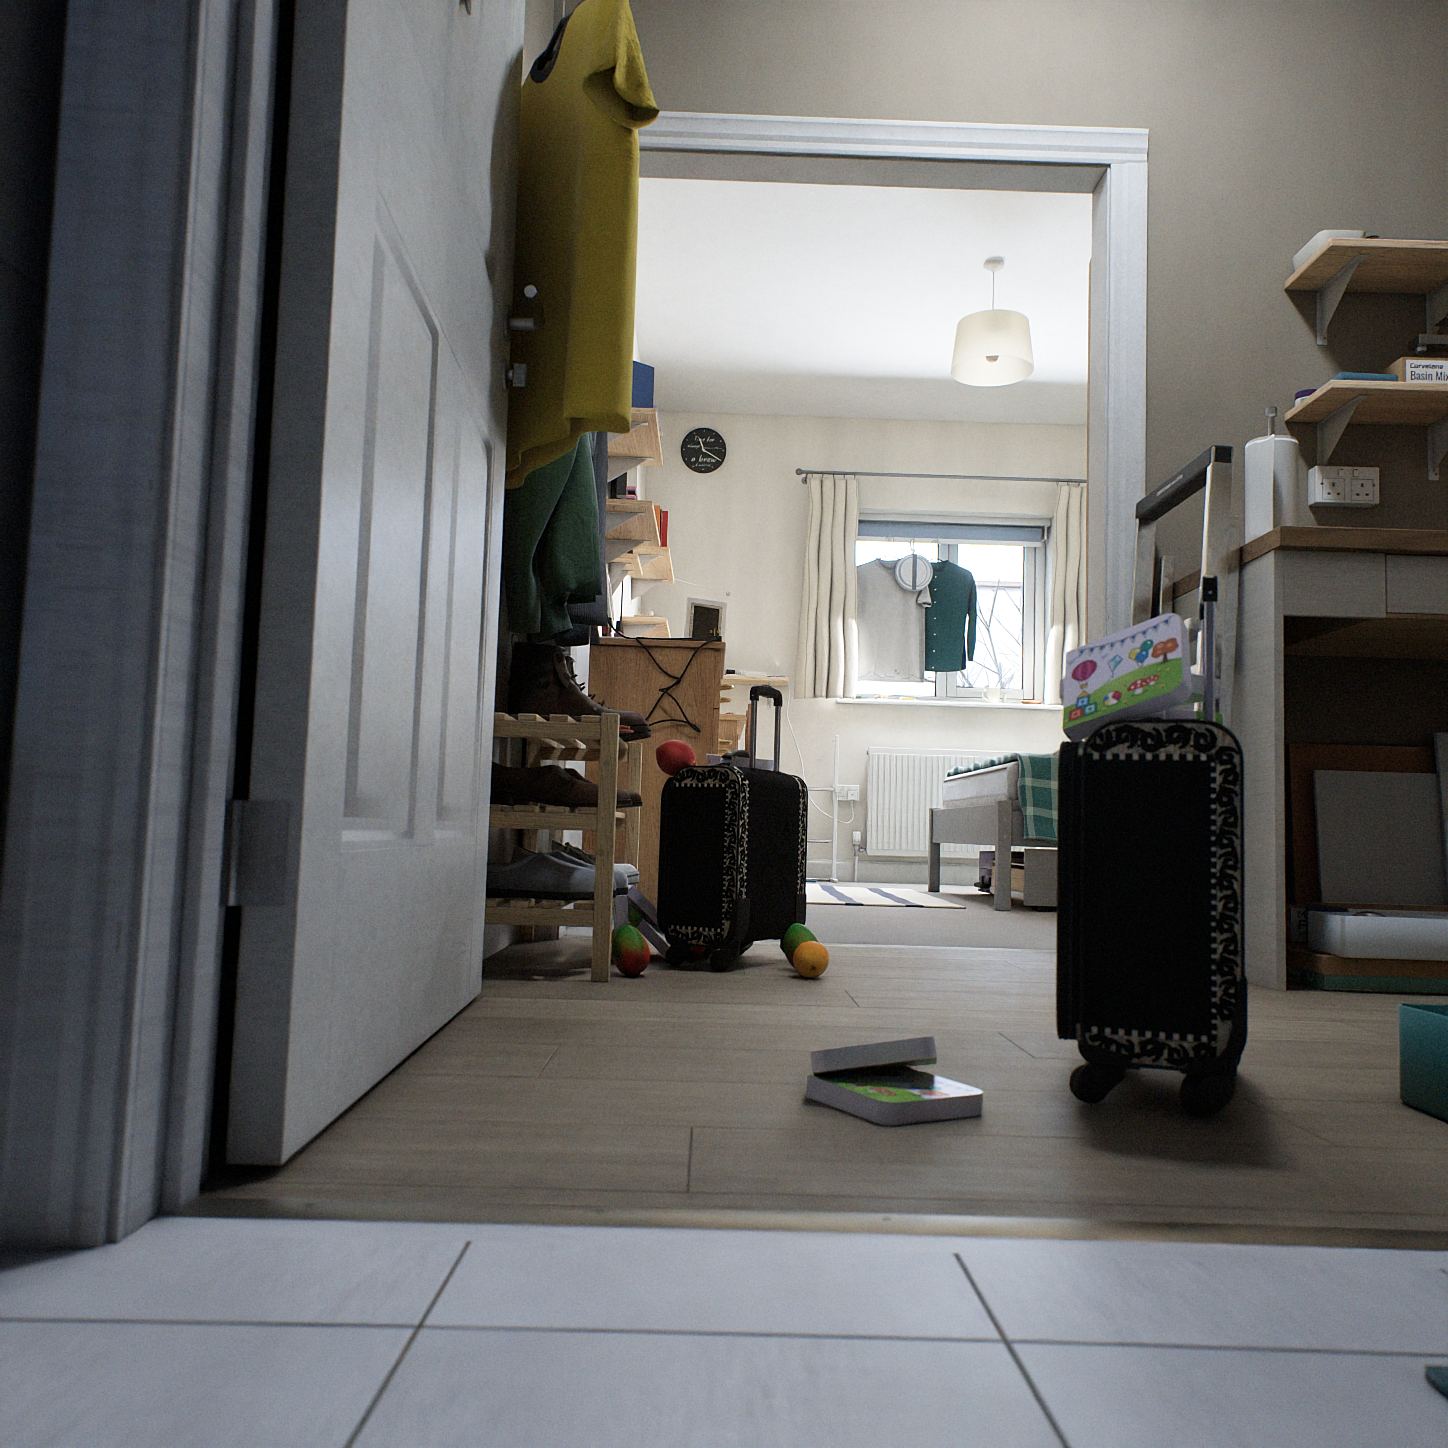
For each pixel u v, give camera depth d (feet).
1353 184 9.646
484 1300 2.166
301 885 2.947
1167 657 4.010
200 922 2.645
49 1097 2.377
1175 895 3.826
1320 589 7.473
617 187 5.858
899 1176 3.031
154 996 2.526
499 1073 4.135
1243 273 9.573
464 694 5.170
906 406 22.276
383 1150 3.129
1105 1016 3.870
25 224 2.525
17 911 2.394
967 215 15.420
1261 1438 1.756
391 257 3.735
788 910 7.930
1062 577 22.255
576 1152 3.162
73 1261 2.305
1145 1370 1.965
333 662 3.155
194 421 2.630
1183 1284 2.354
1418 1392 1.925
